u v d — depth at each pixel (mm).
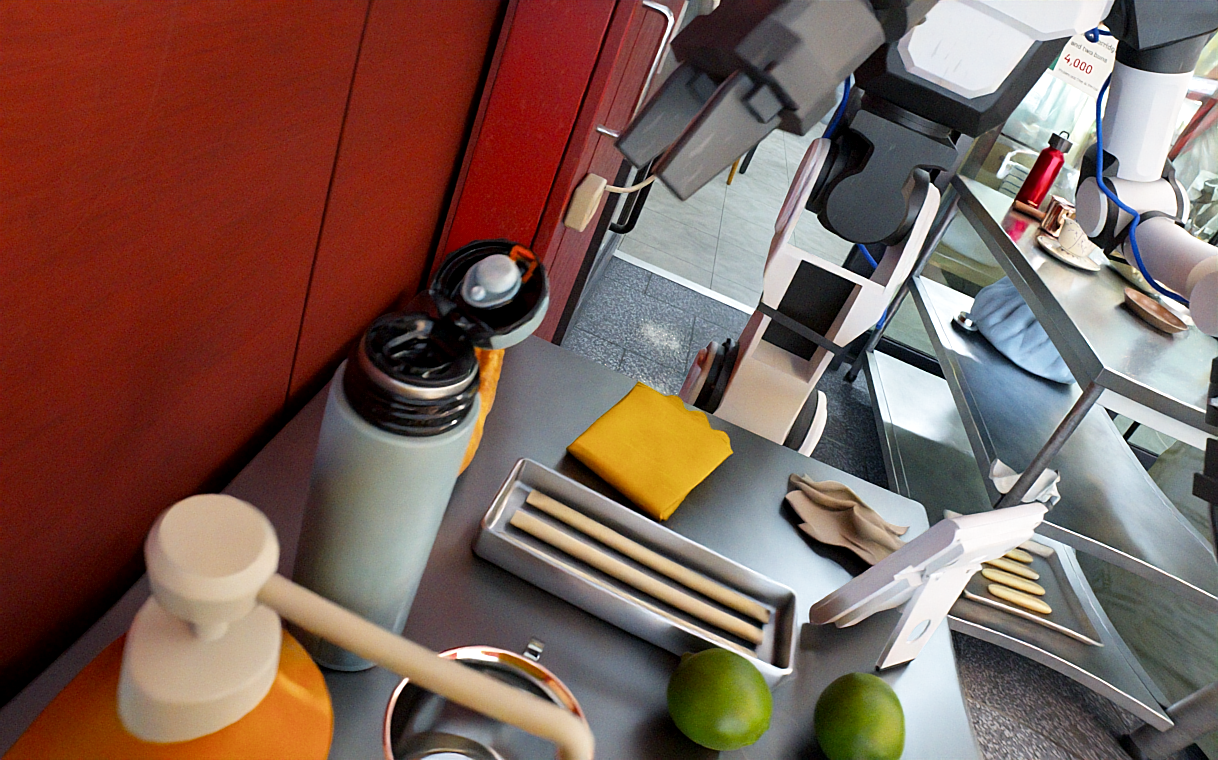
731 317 2687
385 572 366
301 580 384
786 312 994
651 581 534
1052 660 1465
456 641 453
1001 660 1583
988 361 1967
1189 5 715
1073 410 1264
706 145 325
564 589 503
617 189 991
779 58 305
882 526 689
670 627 488
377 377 323
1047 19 723
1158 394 1179
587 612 508
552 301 1121
